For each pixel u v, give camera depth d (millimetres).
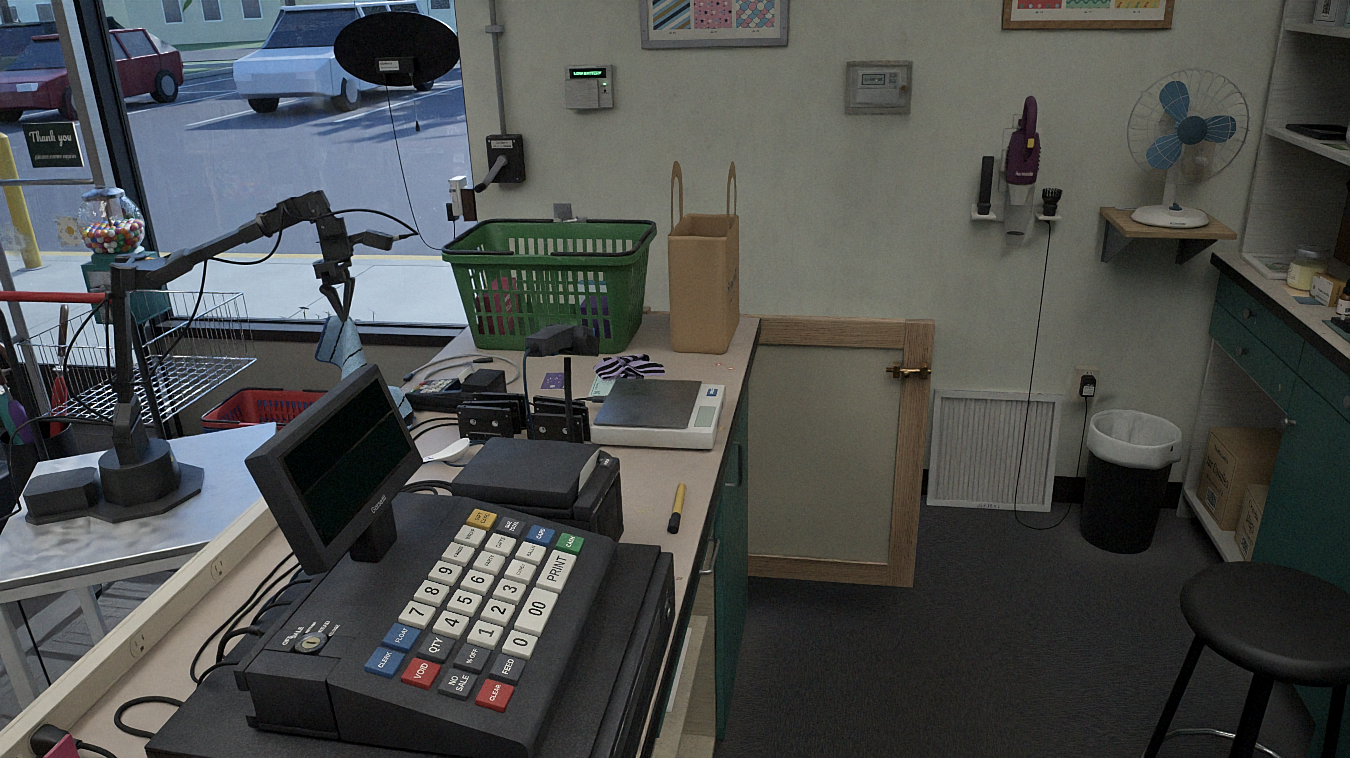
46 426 2926
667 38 2813
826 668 2453
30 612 2760
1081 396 2950
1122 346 2938
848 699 2343
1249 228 2675
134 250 3184
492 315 2055
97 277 3133
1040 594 2710
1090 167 2749
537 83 2943
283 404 3511
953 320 3004
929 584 2777
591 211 3076
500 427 1663
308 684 837
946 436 3122
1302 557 2176
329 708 845
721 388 1765
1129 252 2823
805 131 2857
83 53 3241
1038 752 2153
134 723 1039
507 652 909
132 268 1535
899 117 2792
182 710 904
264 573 1312
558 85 2934
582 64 2896
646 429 1615
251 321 3675
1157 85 2630
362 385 1030
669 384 1771
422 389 1836
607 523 1291
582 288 2191
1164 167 2526
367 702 832
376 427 1033
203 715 898
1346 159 2130
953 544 2968
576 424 1616
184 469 1785
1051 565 2842
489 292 2028
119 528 1605
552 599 987
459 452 1586
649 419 1632
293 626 907
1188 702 2277
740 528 2260
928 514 3140
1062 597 2693
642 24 2805
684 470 1557
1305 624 1520
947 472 3154
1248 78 2579
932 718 2270
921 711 2293
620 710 903
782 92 2824
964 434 3117
